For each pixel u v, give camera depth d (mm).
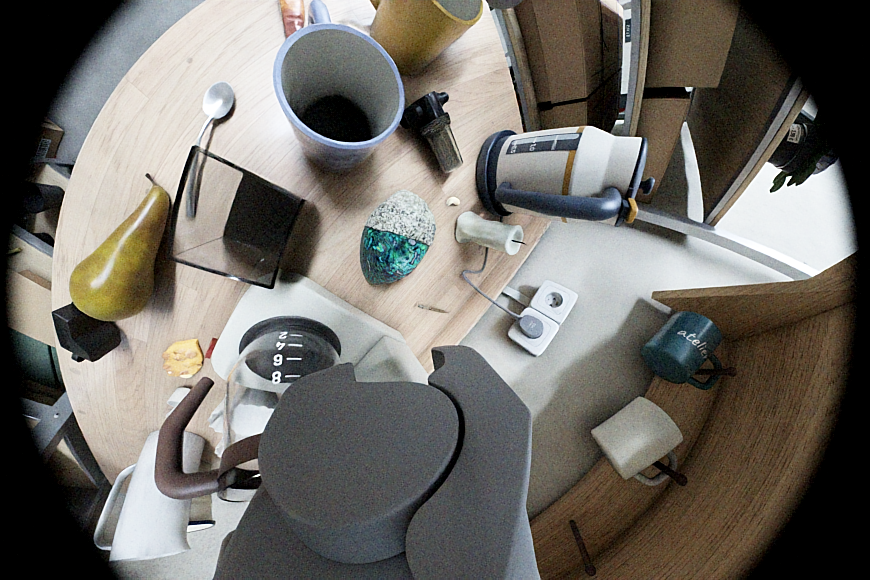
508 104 190
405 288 270
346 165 108
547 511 126
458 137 185
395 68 55
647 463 68
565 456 168
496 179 220
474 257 343
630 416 111
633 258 242
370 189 163
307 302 149
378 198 174
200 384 67
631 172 89
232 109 51
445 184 216
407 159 168
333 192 142
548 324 272
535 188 180
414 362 237
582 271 306
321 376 58
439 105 118
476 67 131
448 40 64
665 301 160
